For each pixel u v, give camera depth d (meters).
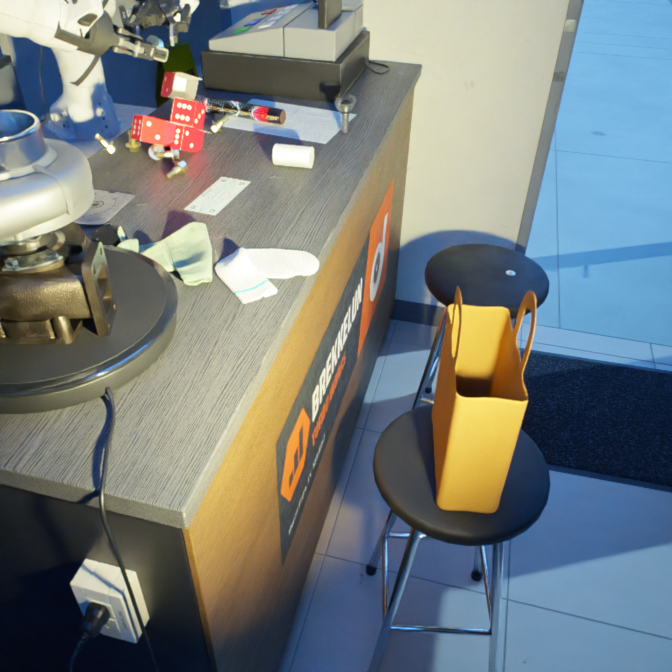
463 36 1.960
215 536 0.865
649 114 4.608
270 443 1.062
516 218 2.262
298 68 1.704
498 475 1.093
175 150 1.403
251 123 1.605
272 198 1.288
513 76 1.991
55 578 0.939
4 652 1.177
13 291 0.786
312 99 1.744
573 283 2.883
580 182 3.706
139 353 0.836
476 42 1.961
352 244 1.470
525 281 1.760
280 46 1.694
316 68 1.692
